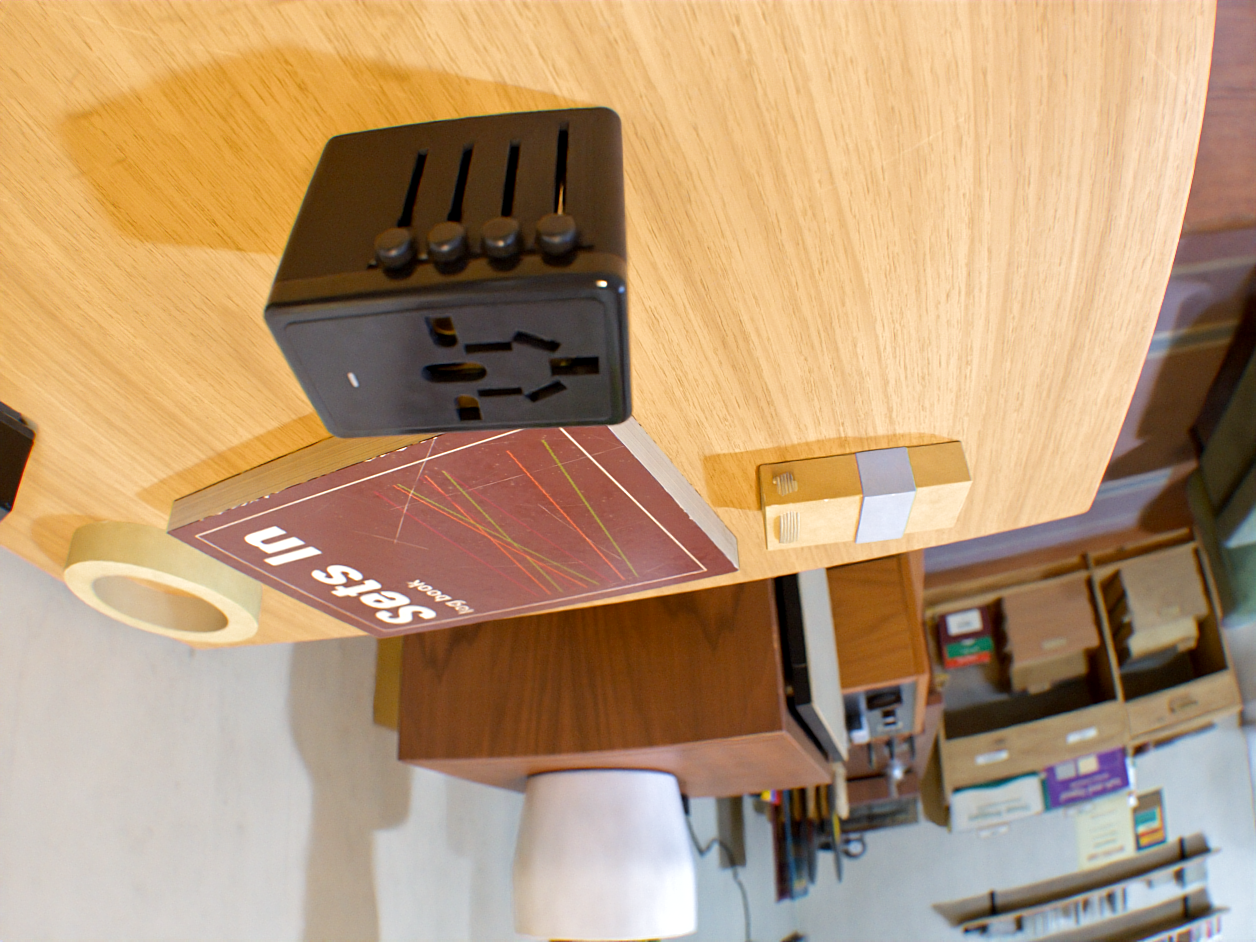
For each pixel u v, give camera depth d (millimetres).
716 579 339
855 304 187
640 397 220
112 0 97
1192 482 1683
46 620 341
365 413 138
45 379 192
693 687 498
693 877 542
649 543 270
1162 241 160
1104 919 2149
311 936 473
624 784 549
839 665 868
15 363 184
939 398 223
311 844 511
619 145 132
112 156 129
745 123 140
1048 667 2543
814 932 2564
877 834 2649
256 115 129
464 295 113
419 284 113
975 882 2441
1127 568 2431
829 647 704
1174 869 2031
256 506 239
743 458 250
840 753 694
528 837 542
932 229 164
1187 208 1102
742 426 234
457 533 259
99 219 144
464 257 117
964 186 152
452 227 114
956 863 2509
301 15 111
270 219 153
